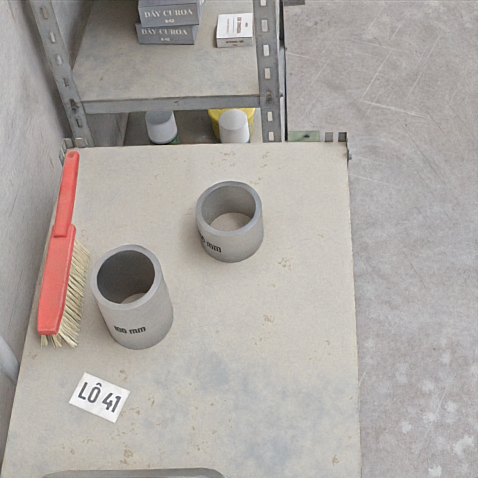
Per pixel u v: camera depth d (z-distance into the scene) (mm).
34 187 1220
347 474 834
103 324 974
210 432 878
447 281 2038
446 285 2031
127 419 895
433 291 2024
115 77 1321
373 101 2454
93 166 1135
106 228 1064
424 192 2221
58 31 1163
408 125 2381
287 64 2587
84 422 896
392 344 1944
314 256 1009
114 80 1317
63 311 933
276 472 843
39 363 948
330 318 953
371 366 1913
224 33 1330
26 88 1177
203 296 987
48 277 950
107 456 869
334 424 871
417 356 1917
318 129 2399
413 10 2716
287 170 1099
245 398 900
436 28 2649
